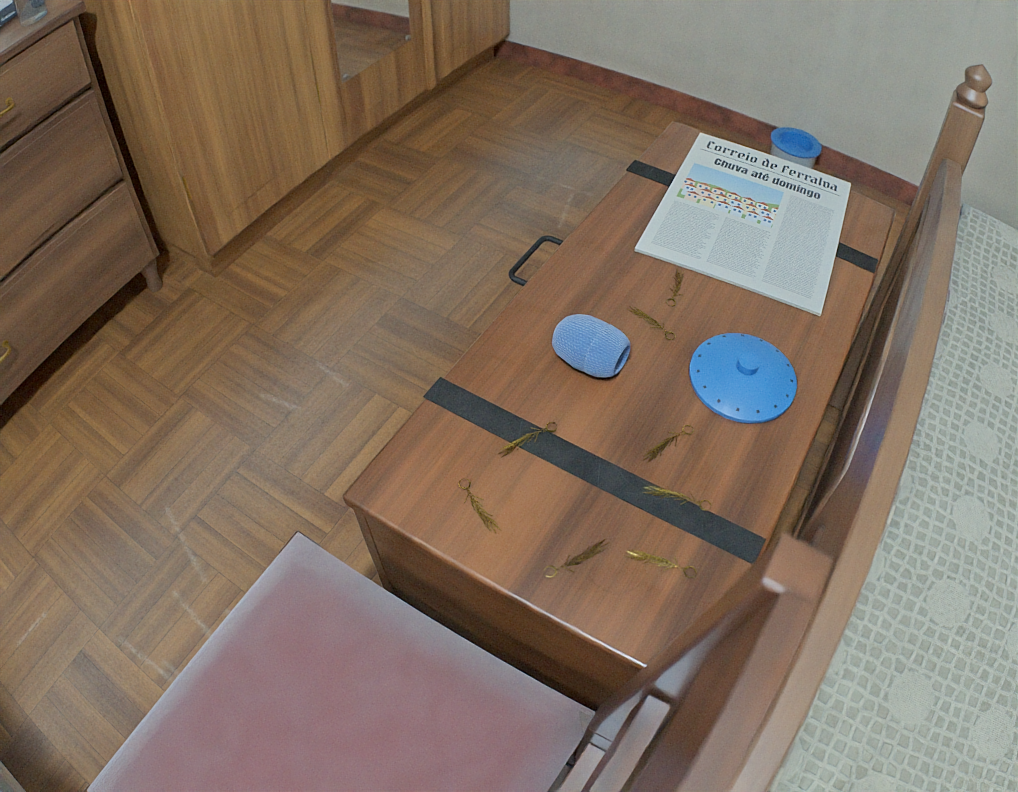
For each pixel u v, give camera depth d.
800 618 0.305
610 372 0.904
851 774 0.552
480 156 2.032
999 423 0.787
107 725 1.068
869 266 1.075
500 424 0.894
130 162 1.544
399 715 0.685
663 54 2.087
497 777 0.649
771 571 0.331
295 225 1.857
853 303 1.026
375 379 1.549
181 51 1.274
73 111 1.239
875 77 1.758
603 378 0.938
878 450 0.555
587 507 0.827
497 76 2.320
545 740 0.680
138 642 1.173
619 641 0.730
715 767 0.266
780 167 1.220
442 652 0.734
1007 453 0.760
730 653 0.339
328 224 1.856
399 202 1.907
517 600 0.761
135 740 0.650
